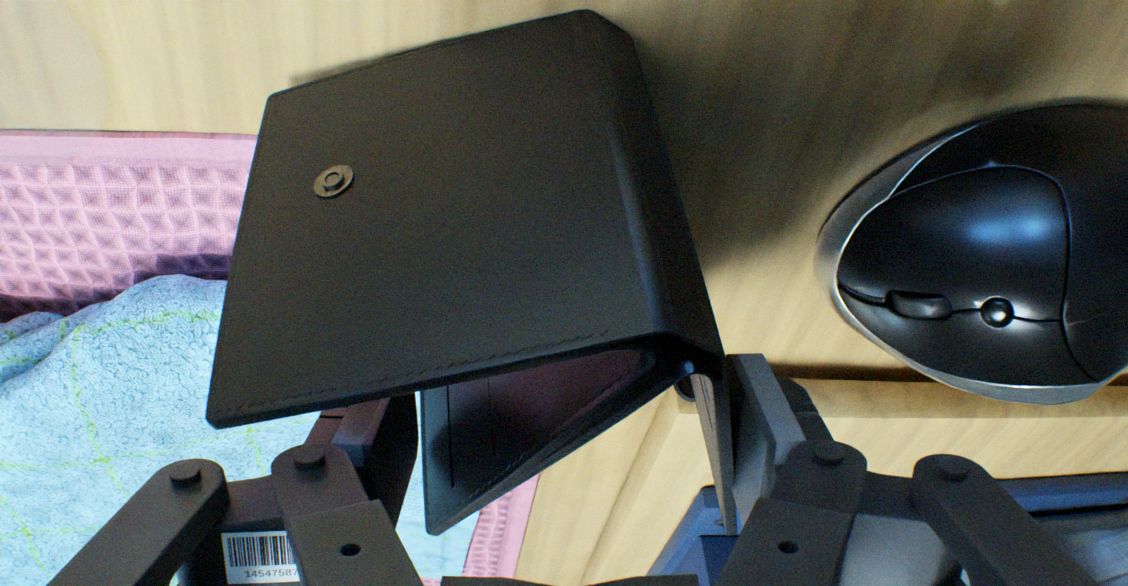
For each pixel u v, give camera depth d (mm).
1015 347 173
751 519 96
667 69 176
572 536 371
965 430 264
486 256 127
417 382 115
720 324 248
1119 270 160
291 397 118
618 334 113
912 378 277
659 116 187
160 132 182
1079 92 178
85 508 228
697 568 294
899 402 259
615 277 119
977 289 173
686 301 120
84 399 192
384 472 134
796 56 173
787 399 147
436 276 127
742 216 212
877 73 177
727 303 241
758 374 148
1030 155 172
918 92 180
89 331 193
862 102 183
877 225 190
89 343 191
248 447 234
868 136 191
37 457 198
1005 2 160
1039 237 165
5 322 235
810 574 86
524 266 124
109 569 91
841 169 200
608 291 118
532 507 345
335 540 93
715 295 237
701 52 173
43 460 200
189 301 197
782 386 152
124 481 221
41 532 230
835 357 265
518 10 164
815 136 191
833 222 205
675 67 176
